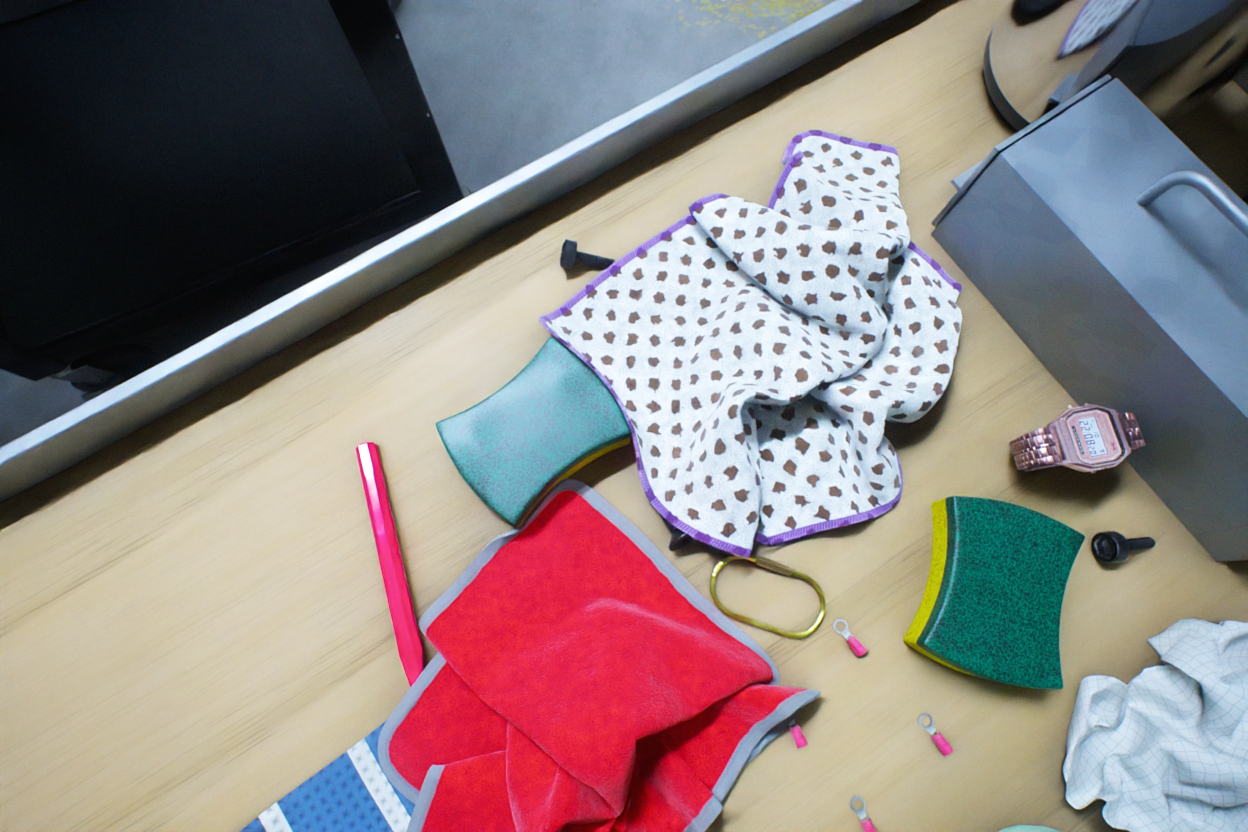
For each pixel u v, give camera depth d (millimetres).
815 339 397
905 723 369
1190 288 341
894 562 389
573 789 314
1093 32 373
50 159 1041
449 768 341
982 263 414
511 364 415
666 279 426
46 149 1045
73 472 397
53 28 1097
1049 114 366
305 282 1207
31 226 1014
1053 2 387
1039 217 361
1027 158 358
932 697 372
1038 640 353
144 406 387
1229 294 341
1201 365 332
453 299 425
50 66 1080
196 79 1077
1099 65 383
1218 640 358
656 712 324
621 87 1310
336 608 380
